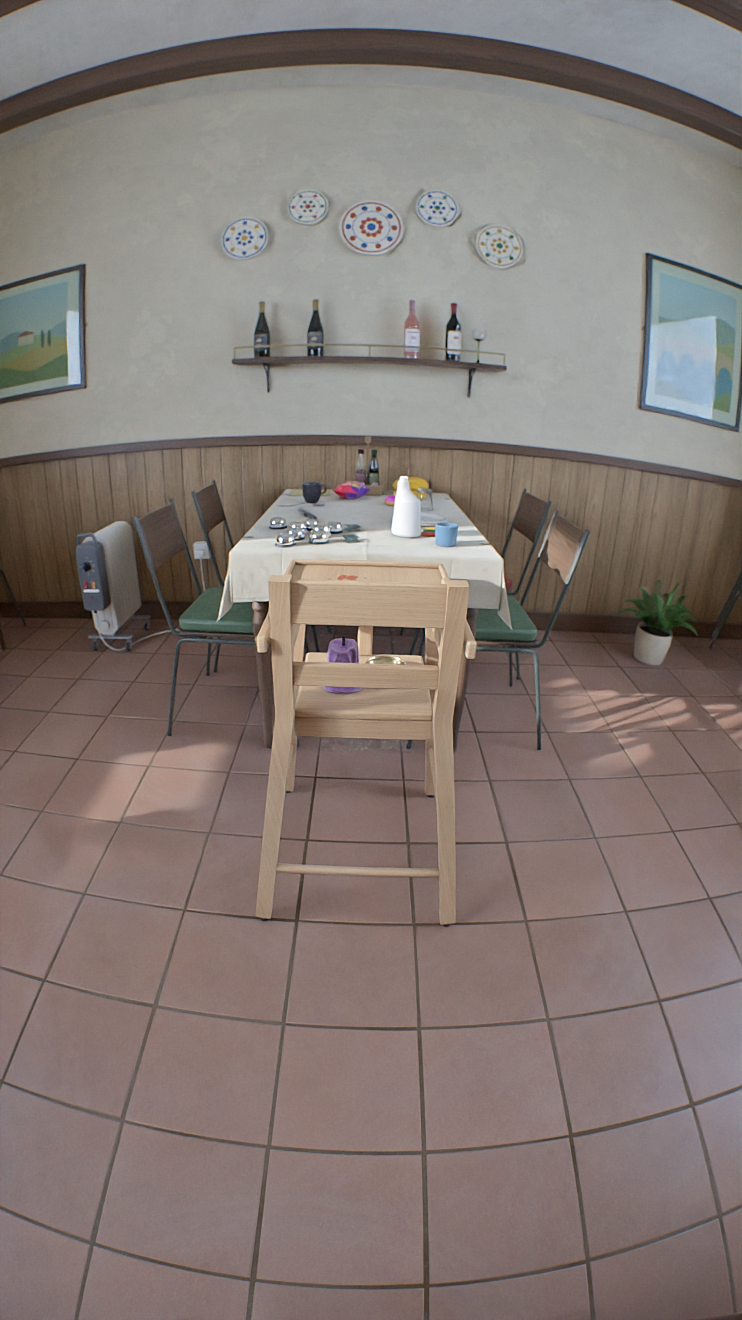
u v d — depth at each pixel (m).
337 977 1.117
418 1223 0.580
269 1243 0.539
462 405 2.461
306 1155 0.720
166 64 1.239
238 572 1.585
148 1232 0.525
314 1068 0.902
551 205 1.932
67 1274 0.391
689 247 1.920
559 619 2.929
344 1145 0.741
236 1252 0.515
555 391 2.390
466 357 2.350
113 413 2.524
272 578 0.959
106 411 2.519
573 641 2.843
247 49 1.222
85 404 2.499
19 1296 0.303
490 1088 0.842
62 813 1.570
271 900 1.236
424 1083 0.866
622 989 1.022
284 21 1.101
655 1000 0.976
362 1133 0.766
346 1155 0.721
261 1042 0.954
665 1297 0.304
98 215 2.010
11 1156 0.597
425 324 2.288
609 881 1.344
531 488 2.628
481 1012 1.018
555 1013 0.993
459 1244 0.530
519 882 1.372
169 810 1.626
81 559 2.321
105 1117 0.741
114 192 1.950
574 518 2.681
